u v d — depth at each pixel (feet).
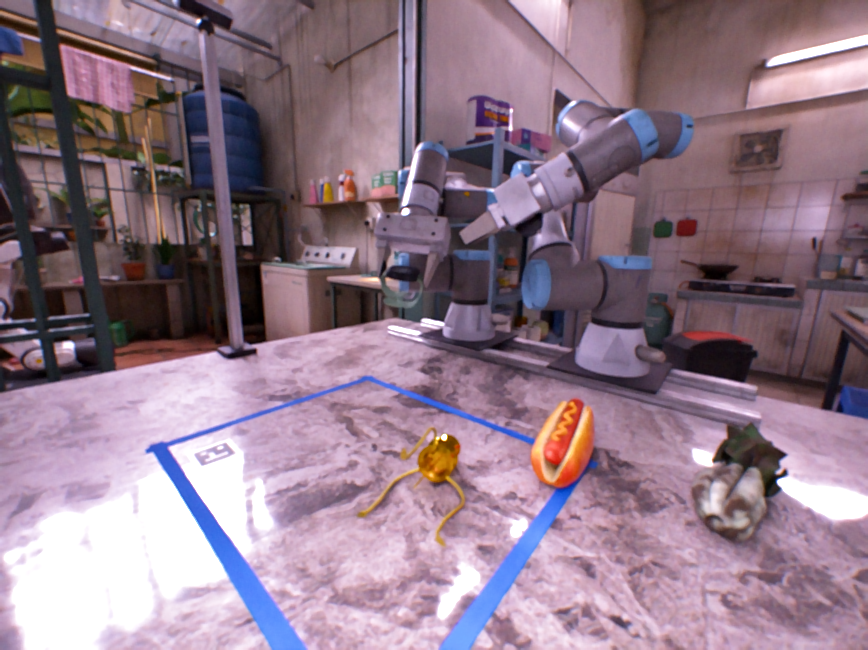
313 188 10.289
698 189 11.236
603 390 2.035
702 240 11.347
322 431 1.518
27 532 0.965
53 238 6.770
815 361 8.766
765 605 0.816
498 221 1.573
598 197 10.137
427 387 2.015
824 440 1.548
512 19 6.197
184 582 0.836
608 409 1.795
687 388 2.096
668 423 1.665
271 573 0.864
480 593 0.826
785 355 9.116
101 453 1.325
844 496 1.191
